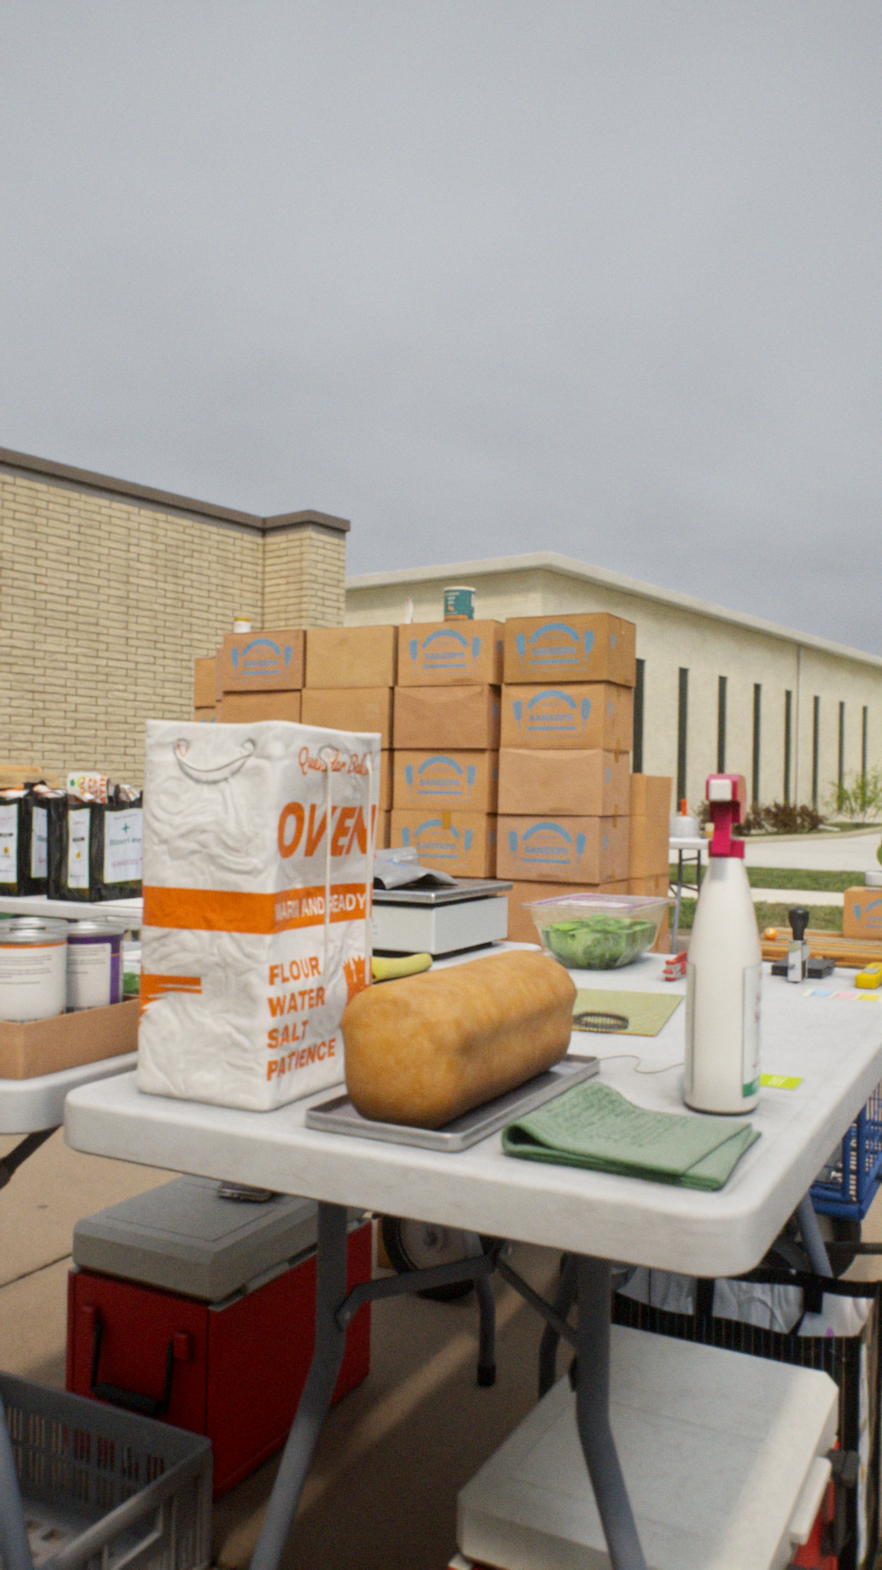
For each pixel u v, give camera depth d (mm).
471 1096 946
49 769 9765
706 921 1005
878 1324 1613
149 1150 972
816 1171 971
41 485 9677
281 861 998
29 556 9608
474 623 5684
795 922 1719
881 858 4375
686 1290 1738
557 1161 853
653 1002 1519
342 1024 949
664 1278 1753
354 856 1105
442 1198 850
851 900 7586
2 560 9406
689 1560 1033
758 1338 1493
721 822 1001
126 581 10357
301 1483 1129
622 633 5541
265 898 979
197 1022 1009
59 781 9842
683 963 1737
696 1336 1528
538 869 5511
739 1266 771
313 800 1023
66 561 9872
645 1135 893
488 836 5674
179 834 1012
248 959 982
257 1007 979
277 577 11534
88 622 10051
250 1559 1560
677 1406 1282
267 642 6213
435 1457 1807
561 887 5475
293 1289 1831
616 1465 988
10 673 9473
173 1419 1704
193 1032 1009
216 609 11181
